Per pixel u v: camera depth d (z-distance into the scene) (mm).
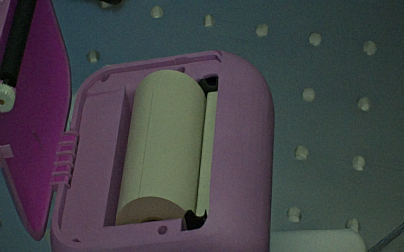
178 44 1018
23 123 599
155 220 601
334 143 967
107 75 654
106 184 599
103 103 641
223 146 585
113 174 606
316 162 959
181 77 626
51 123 629
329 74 1001
